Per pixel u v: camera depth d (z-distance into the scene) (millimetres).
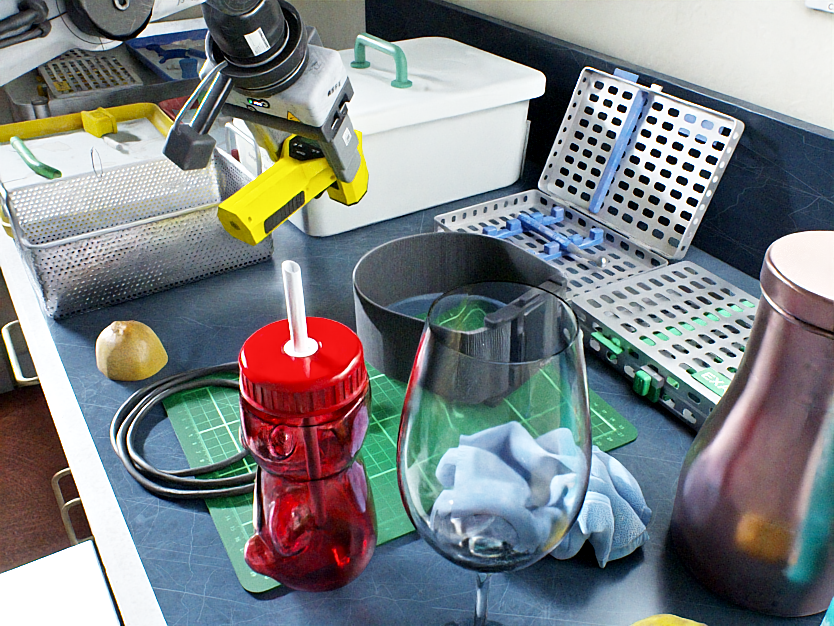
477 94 846
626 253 817
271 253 801
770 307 397
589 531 458
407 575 478
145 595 465
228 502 524
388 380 636
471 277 735
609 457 526
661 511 522
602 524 461
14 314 1937
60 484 1732
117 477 547
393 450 567
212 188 881
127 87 1301
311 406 388
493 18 1035
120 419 593
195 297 746
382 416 598
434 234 717
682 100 769
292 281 371
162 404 613
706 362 605
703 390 576
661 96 806
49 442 1845
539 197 910
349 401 398
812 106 698
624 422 594
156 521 513
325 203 822
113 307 730
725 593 458
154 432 586
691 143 777
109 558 491
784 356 393
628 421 595
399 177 858
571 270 792
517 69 921
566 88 935
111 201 913
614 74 840
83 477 547
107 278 714
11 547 1584
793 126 698
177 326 704
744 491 427
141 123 1135
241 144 923
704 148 765
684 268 743
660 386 604
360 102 820
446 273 737
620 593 468
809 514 413
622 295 715
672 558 490
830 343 374
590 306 671
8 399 1977
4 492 1710
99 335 692
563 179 903
